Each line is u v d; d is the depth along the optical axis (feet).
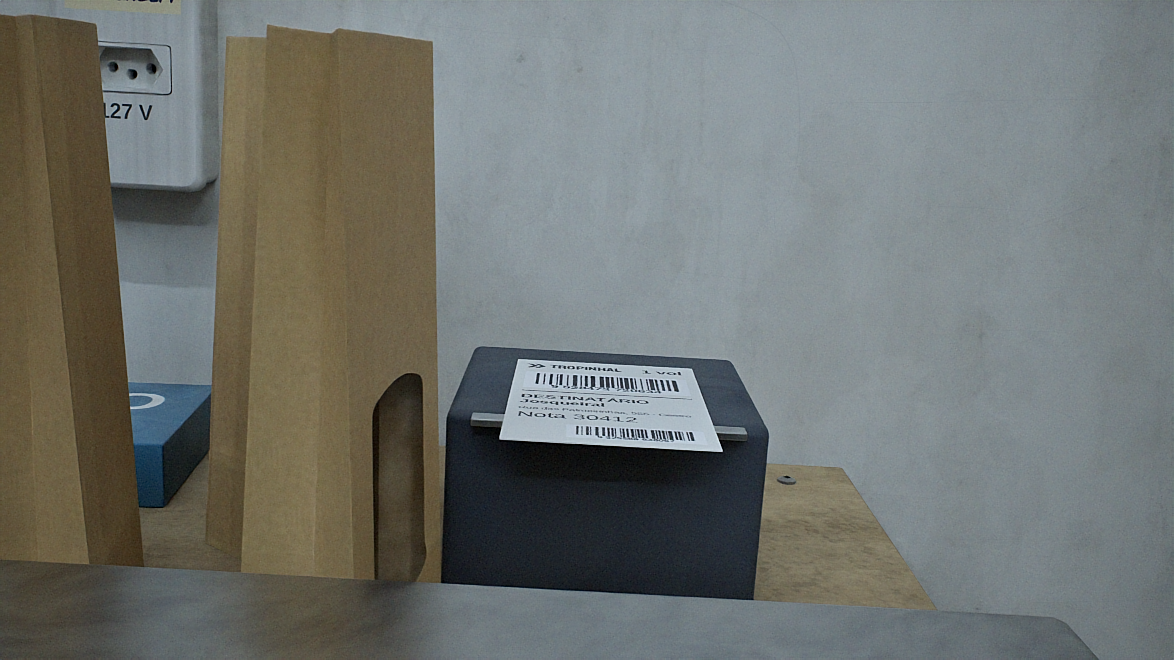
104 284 1.227
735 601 0.975
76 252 1.129
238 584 0.953
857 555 1.635
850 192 1.964
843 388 2.039
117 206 1.977
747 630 0.923
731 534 1.401
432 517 1.251
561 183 1.964
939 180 1.959
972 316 2.009
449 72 1.925
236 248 1.451
